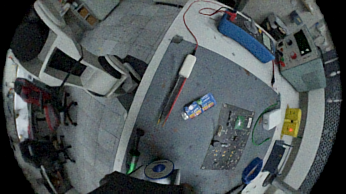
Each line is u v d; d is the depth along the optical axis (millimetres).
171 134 153
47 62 76
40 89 351
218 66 166
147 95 162
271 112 138
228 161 141
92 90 270
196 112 151
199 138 152
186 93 161
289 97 156
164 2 1070
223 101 158
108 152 872
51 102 465
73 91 977
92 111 937
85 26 970
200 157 147
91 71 229
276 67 168
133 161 129
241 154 142
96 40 1071
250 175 129
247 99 158
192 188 136
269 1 387
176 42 173
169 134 154
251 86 161
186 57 154
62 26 73
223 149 146
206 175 140
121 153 151
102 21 1130
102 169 832
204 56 169
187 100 160
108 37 1063
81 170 801
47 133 655
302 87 110
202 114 157
